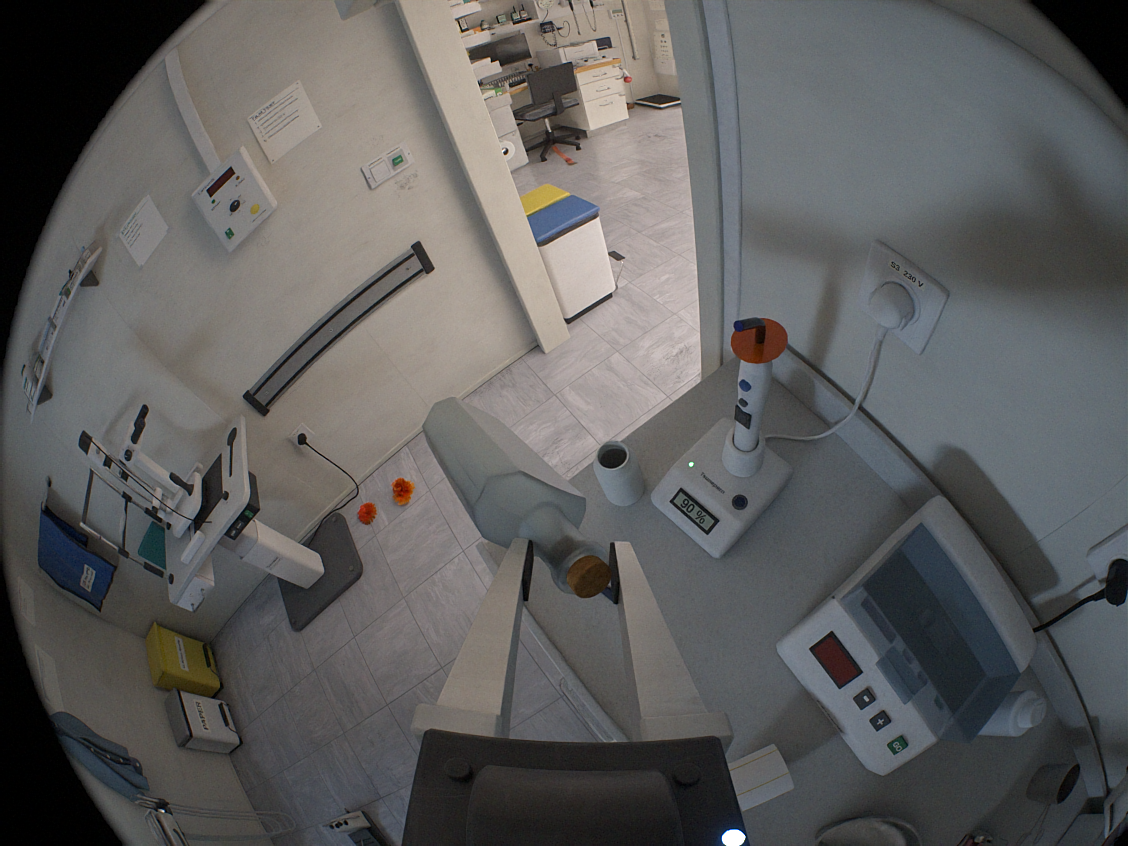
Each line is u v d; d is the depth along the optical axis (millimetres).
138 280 474
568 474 1576
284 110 526
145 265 471
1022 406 257
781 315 512
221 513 883
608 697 444
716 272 543
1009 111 93
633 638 148
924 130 177
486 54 2085
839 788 344
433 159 991
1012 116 95
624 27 2480
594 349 1808
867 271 333
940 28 77
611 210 2291
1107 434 163
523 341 1812
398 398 1584
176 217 479
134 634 937
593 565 184
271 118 514
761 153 339
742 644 448
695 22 226
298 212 818
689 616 471
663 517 527
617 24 2411
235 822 780
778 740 390
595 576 187
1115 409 146
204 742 933
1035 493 280
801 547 483
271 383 1116
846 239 339
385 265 1166
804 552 480
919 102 158
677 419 581
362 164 851
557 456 1614
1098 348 144
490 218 1214
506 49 2129
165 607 1116
